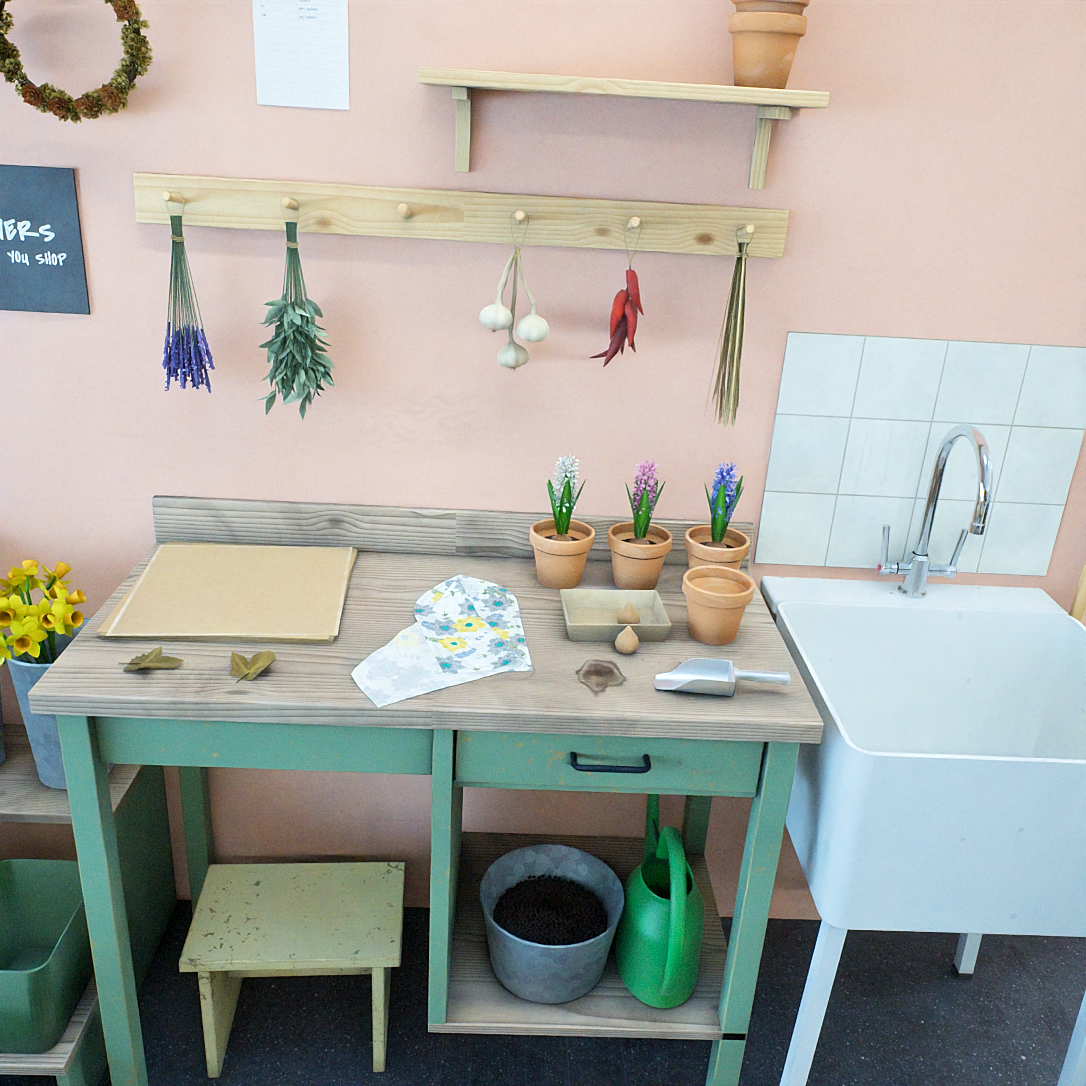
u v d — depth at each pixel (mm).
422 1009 2039
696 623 1661
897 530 1952
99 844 1564
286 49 1620
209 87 1641
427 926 2245
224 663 1529
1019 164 1707
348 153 1683
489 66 1636
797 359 1820
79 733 1486
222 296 1769
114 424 1854
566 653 1615
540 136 1678
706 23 1617
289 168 1690
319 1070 1898
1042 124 1683
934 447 1888
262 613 1657
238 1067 1894
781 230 1721
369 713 1447
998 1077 1967
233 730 1512
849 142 1689
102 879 1590
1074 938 2322
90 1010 1788
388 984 1991
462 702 1465
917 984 2170
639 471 1799
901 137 1687
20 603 1701
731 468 1784
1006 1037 2055
